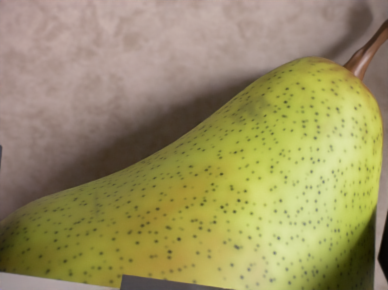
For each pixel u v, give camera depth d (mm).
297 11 176
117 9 178
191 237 144
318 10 175
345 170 158
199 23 179
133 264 142
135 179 157
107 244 145
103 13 179
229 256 144
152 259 142
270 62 182
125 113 190
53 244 149
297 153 155
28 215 159
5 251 153
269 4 176
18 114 192
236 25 178
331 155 157
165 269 141
